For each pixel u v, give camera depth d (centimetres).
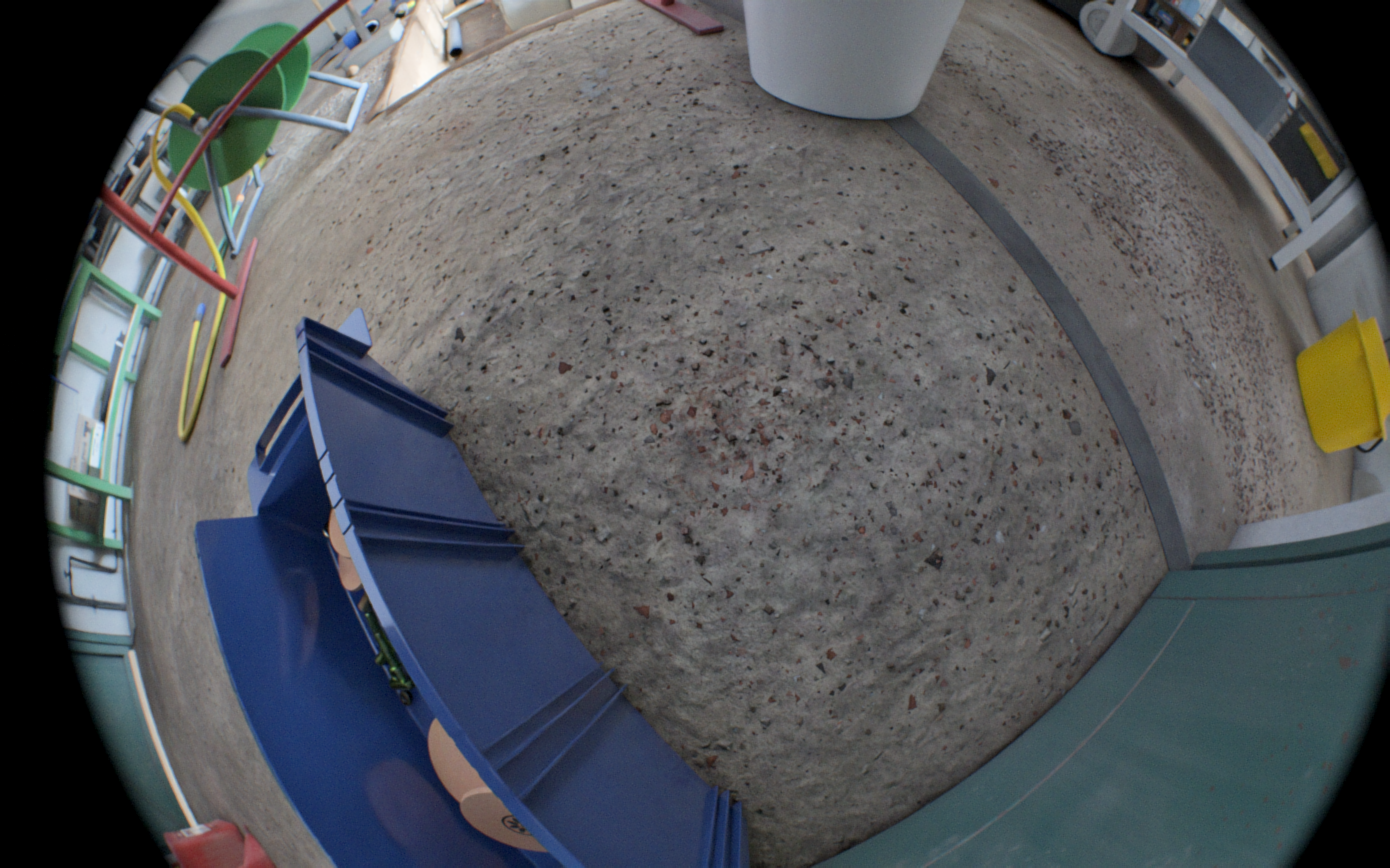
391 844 14.4
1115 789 12.6
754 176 34.4
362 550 12.7
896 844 20.6
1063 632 26.2
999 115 37.2
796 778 25.2
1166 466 28.1
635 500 29.2
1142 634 22.0
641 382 30.8
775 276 32.2
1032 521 28.0
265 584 18.9
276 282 37.3
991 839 16.1
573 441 30.2
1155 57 42.9
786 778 25.3
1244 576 15.0
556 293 32.6
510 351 31.8
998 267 32.1
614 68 39.9
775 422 29.9
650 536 28.8
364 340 23.3
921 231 32.9
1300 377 28.5
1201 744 9.4
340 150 43.5
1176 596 21.6
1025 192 34.2
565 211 34.4
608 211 34.1
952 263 32.2
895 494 28.8
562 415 30.6
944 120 36.4
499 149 37.4
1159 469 27.9
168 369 39.7
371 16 76.2
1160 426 28.9
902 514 28.5
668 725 26.3
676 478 29.4
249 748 23.6
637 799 17.6
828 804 24.7
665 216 33.7
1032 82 40.1
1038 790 17.4
